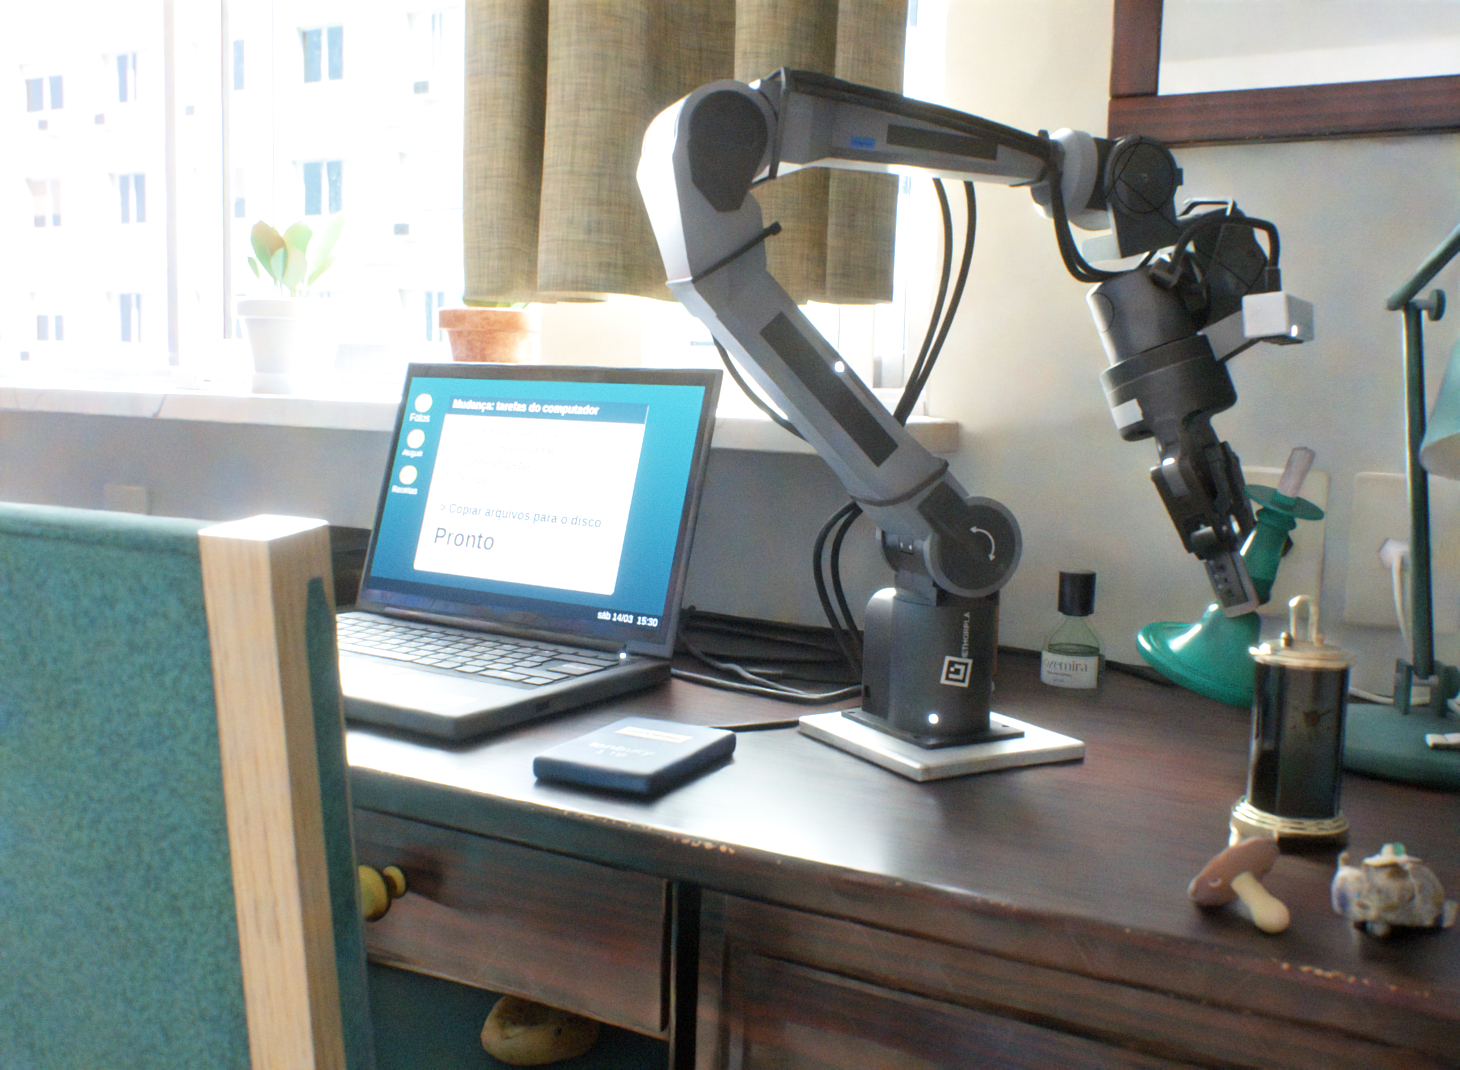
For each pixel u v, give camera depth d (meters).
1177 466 0.847
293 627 0.554
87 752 0.604
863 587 1.340
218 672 0.563
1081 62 1.203
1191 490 0.848
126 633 0.582
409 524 1.225
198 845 0.591
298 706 0.560
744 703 1.012
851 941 0.709
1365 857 0.712
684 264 0.809
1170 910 0.633
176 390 1.598
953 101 1.260
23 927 0.656
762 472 1.384
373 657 1.042
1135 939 0.608
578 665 1.027
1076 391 1.226
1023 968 0.665
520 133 1.143
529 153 1.162
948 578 0.854
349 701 0.923
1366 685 1.130
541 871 0.803
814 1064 0.726
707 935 0.751
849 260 1.048
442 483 1.215
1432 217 1.081
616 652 1.082
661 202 0.817
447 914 0.840
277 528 0.557
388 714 0.904
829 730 0.902
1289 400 1.142
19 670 0.611
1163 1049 0.637
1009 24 1.230
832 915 0.680
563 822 0.755
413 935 0.855
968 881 0.662
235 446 1.744
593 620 1.102
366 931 0.874
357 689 0.938
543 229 1.097
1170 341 0.886
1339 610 1.135
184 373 1.605
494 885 0.821
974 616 0.872
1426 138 1.079
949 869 0.678
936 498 0.846
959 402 1.279
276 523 0.567
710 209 0.788
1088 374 1.220
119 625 0.583
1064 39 1.208
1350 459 1.123
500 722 0.907
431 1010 1.101
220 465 1.760
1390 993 0.560
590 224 1.081
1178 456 0.859
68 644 0.597
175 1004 0.617
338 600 1.408
